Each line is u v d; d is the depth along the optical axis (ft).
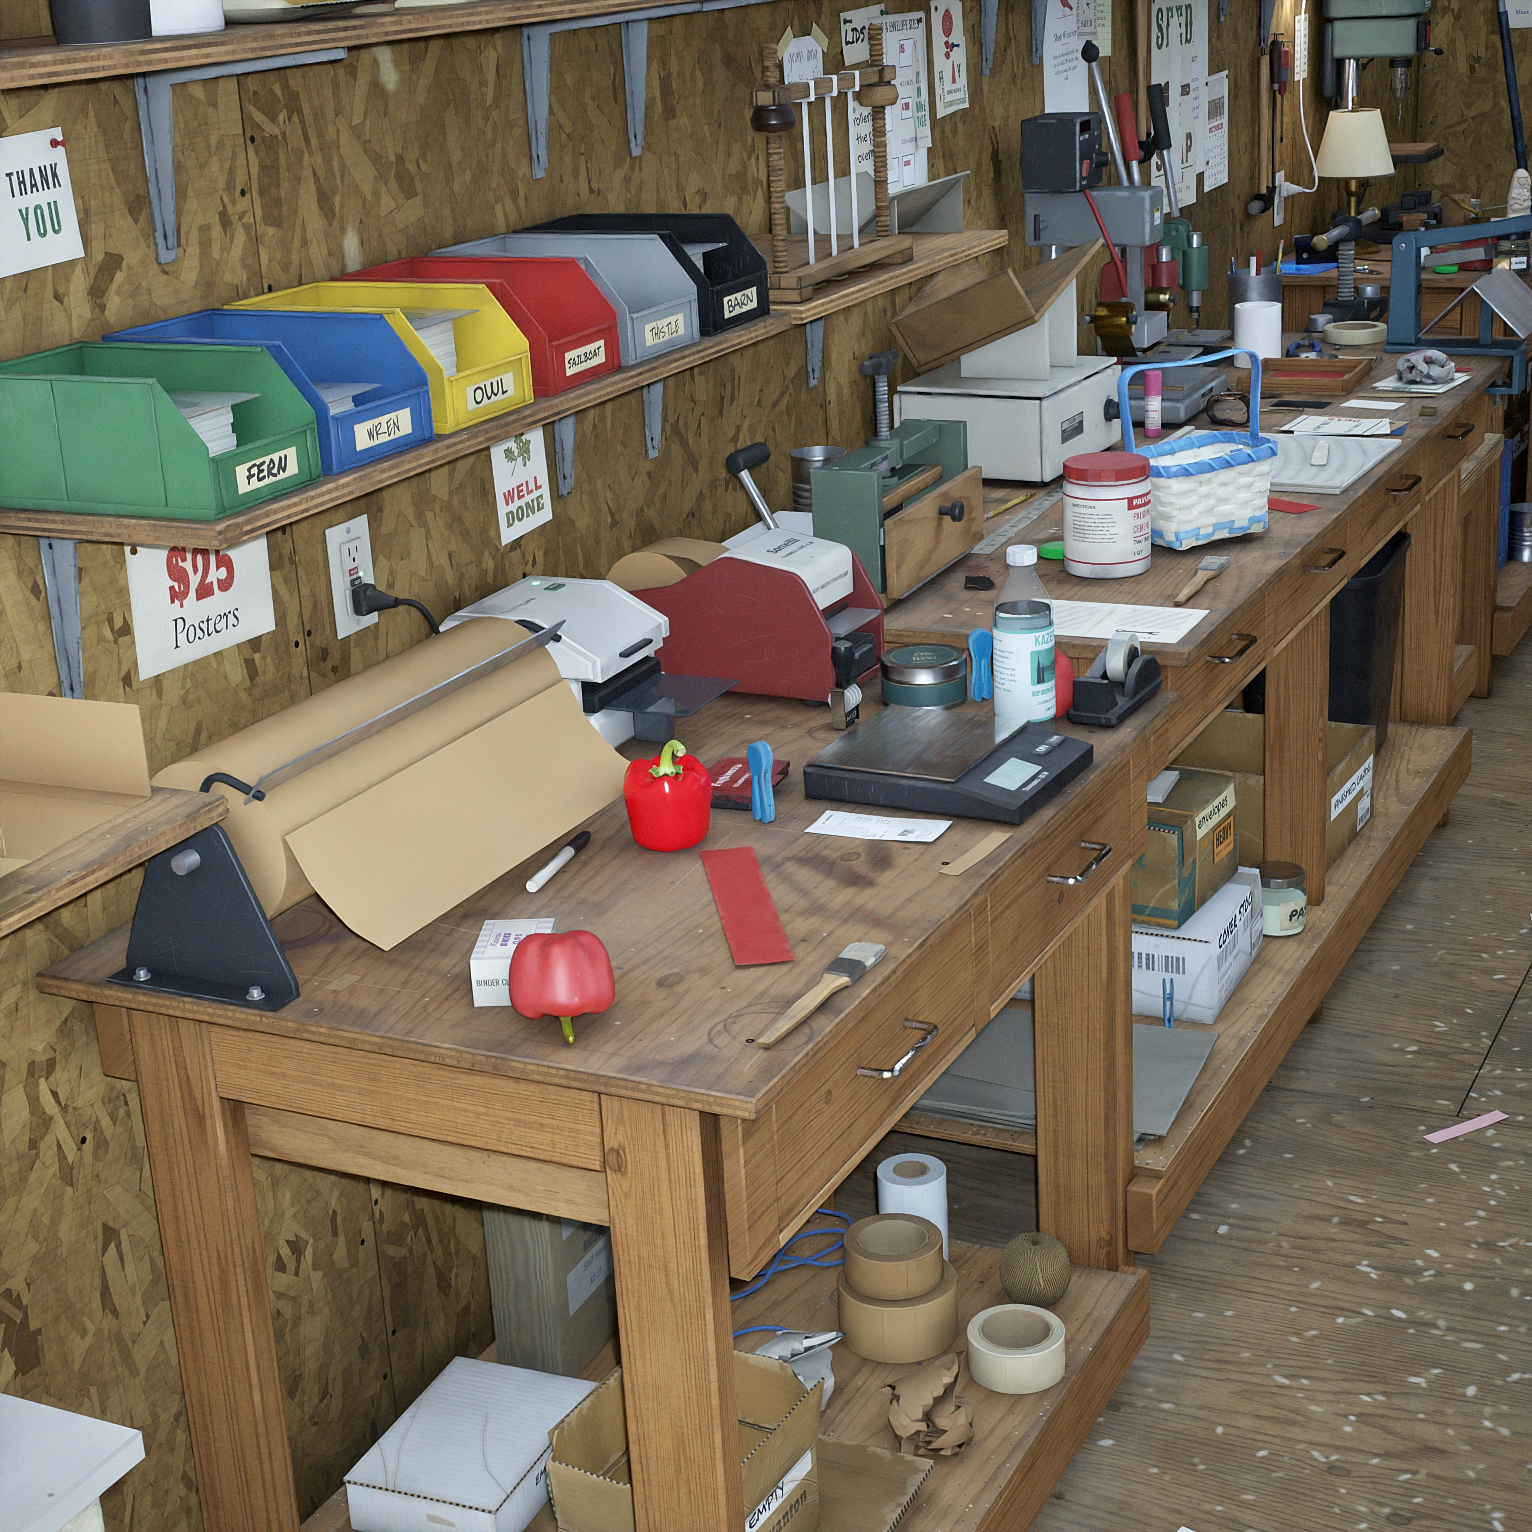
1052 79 13.674
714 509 10.629
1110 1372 9.402
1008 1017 11.415
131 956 7.093
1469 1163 11.395
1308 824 12.513
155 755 7.544
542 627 8.076
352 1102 6.881
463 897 7.100
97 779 6.562
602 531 9.802
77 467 6.565
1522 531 18.520
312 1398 8.616
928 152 12.280
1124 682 8.890
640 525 10.069
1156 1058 10.936
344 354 7.315
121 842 6.205
